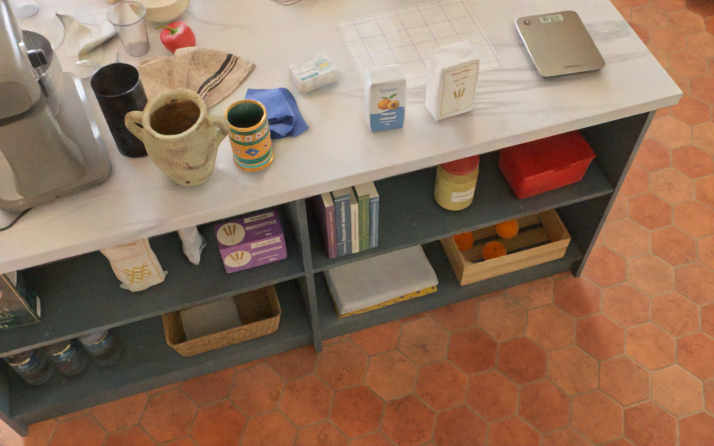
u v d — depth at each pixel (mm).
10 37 1380
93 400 2240
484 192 2114
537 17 1893
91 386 2162
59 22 1914
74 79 1753
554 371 2332
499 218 2061
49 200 1571
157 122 1563
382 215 2069
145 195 1599
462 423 2236
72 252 1545
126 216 1567
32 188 1538
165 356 2216
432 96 1673
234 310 2263
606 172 2138
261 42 1879
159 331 2264
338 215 1833
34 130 1433
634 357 2358
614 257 2576
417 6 1956
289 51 1859
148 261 1857
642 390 2294
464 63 1595
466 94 1675
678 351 2369
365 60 1837
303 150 1670
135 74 1563
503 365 2344
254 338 2249
